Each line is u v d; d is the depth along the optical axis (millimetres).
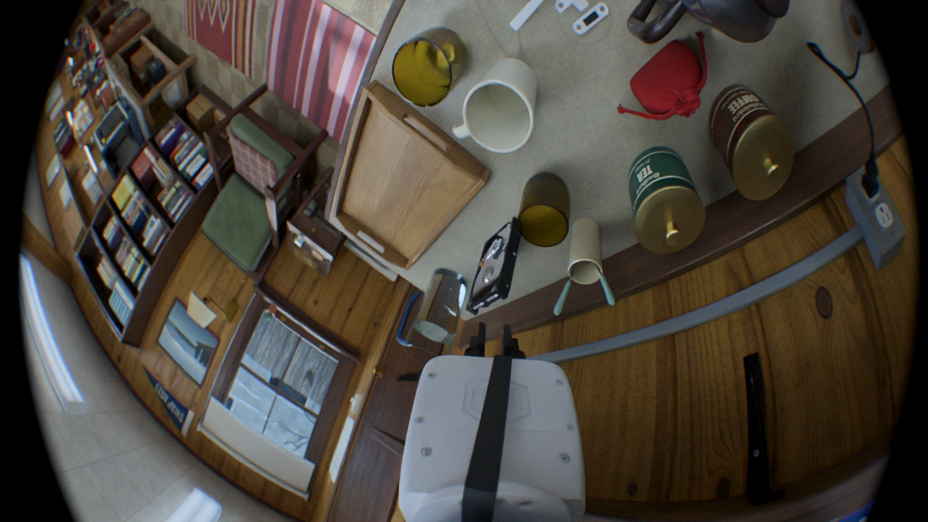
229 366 1382
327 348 1978
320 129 1586
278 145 1317
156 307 1040
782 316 165
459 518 88
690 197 243
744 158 173
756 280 217
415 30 286
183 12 698
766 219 208
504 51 284
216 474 1021
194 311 1014
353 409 1590
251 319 1606
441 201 506
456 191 477
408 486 95
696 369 260
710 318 263
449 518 89
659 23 122
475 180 415
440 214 534
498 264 454
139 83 851
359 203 582
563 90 298
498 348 688
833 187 94
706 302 285
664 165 273
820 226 123
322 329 1942
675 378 285
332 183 570
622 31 213
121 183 709
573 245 424
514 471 100
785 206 178
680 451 225
